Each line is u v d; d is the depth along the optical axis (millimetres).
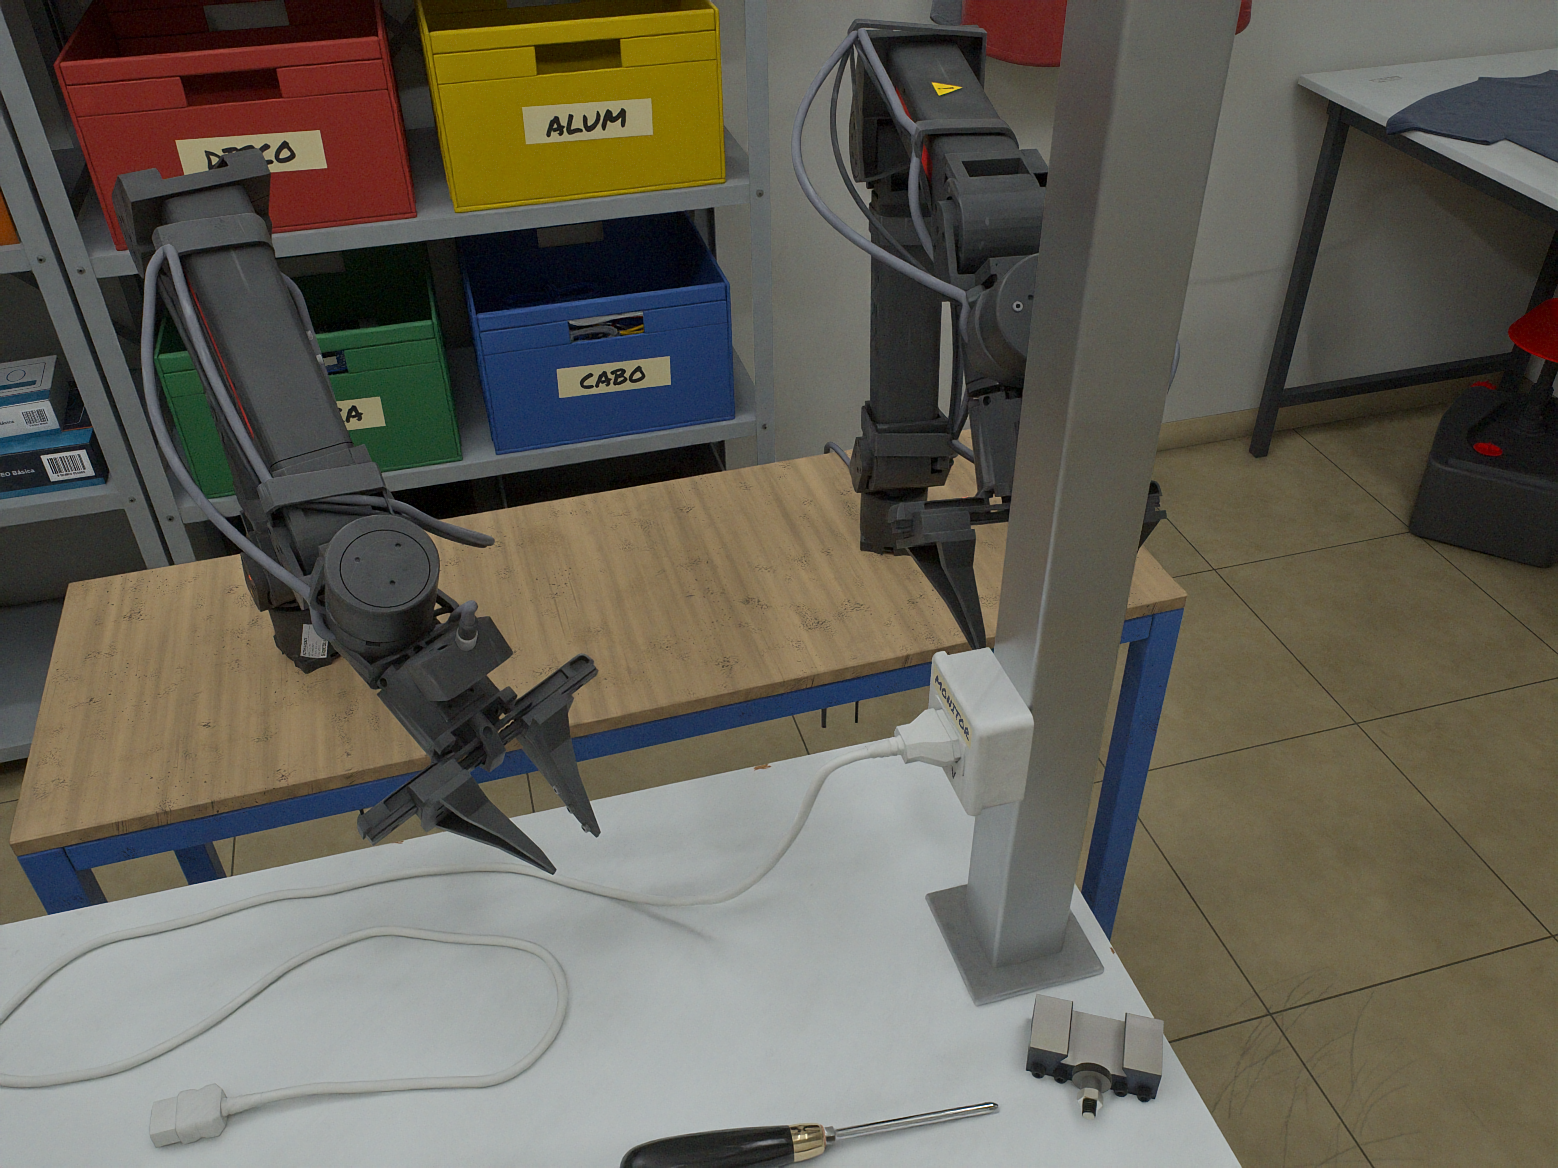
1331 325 2796
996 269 723
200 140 1595
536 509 1251
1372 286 2764
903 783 971
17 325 2054
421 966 845
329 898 891
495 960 849
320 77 1591
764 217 1844
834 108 864
